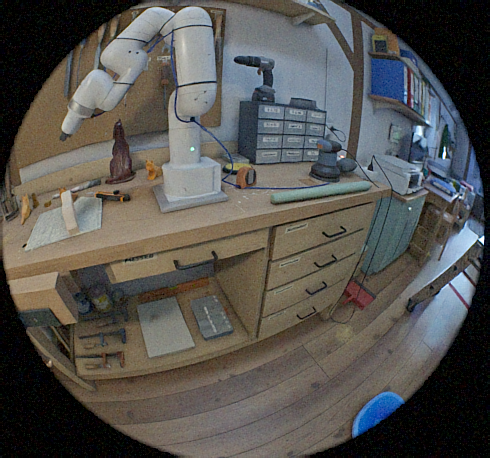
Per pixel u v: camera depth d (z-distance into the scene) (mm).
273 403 765
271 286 724
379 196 748
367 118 1295
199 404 745
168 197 537
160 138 828
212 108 839
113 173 668
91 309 904
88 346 701
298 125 868
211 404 752
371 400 618
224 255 564
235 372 929
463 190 2217
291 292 806
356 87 1119
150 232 430
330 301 1057
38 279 261
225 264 1012
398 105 1072
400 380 724
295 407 734
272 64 725
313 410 704
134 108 694
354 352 987
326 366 934
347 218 750
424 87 1017
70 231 383
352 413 637
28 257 303
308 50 872
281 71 891
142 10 452
